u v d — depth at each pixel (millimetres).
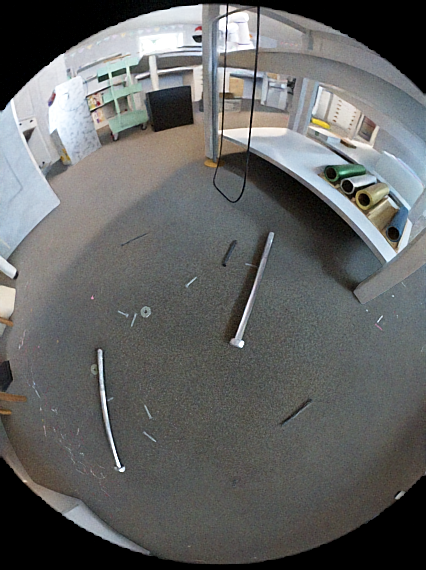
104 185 575
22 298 339
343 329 325
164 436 234
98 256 405
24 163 230
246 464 207
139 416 248
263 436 237
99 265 392
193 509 135
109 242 425
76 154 779
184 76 1647
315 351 308
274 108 1802
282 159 423
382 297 358
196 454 219
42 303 338
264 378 289
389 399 228
